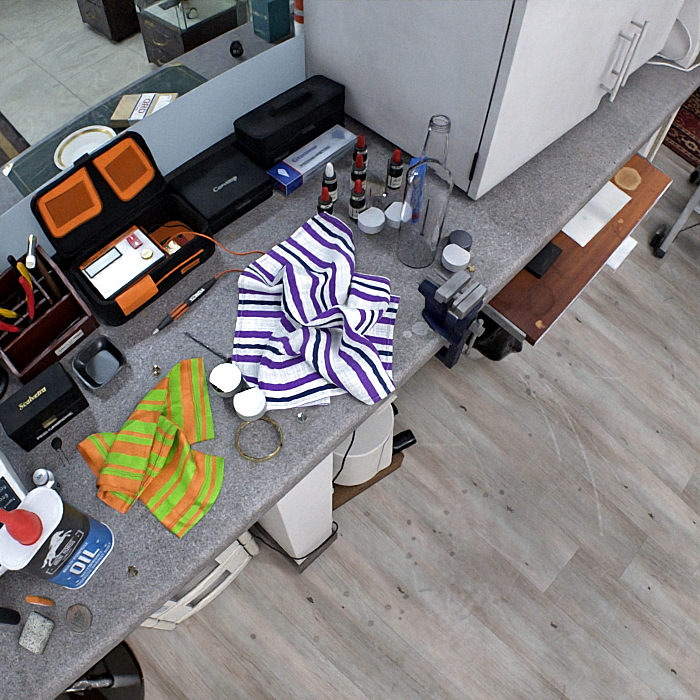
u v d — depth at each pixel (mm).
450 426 1844
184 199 906
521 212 958
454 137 872
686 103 2744
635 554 1635
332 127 1006
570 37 754
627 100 1140
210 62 1165
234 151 955
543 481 1756
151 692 1443
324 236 922
